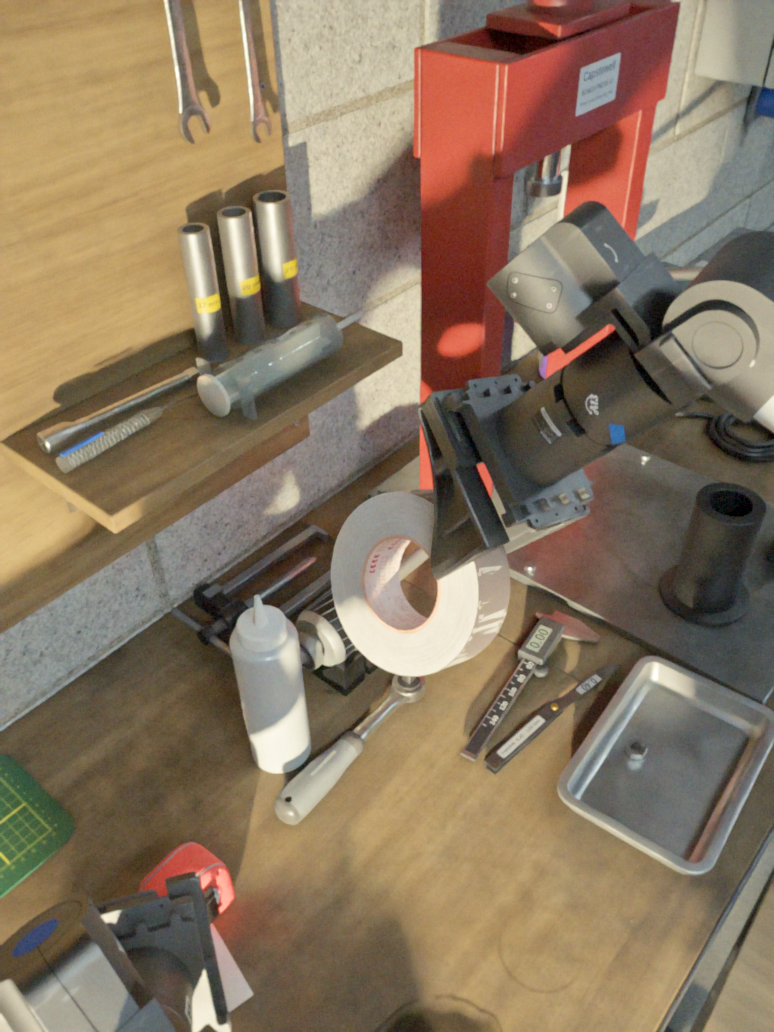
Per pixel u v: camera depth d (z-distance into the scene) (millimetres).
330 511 1108
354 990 673
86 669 928
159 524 893
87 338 738
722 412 1262
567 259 454
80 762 833
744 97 1644
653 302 453
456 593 594
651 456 1165
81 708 881
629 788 798
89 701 887
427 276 863
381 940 702
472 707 874
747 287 396
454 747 839
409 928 709
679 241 1687
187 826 780
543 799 795
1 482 731
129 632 958
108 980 401
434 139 776
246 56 714
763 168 1880
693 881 734
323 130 873
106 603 910
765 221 2033
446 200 801
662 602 962
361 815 786
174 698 889
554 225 448
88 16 629
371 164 945
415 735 850
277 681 736
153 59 681
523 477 535
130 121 687
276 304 836
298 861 754
